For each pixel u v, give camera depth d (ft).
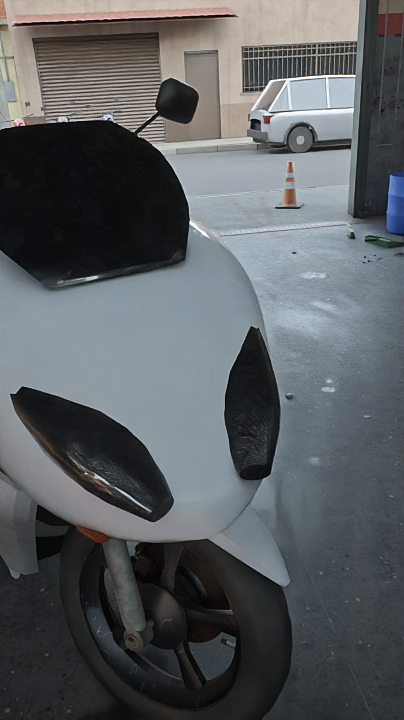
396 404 7.284
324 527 5.333
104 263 2.491
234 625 3.301
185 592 3.559
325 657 4.123
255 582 3.097
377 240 14.349
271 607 3.097
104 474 2.053
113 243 2.559
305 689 3.913
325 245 14.652
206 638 3.722
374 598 4.570
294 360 8.611
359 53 15.946
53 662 4.204
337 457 6.320
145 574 3.820
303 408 7.318
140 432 2.202
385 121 16.403
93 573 3.789
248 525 3.160
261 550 3.092
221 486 2.232
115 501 2.059
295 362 8.547
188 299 2.557
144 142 2.906
